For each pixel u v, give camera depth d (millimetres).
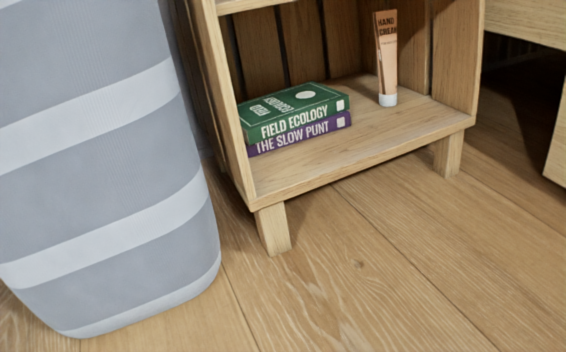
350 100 634
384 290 415
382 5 622
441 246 458
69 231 305
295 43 682
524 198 505
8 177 255
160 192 340
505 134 682
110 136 289
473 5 433
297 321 397
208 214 411
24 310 444
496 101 827
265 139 491
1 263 287
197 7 320
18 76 227
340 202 577
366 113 578
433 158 645
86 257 326
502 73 1001
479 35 447
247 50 650
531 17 416
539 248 414
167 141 332
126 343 391
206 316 419
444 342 338
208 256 421
